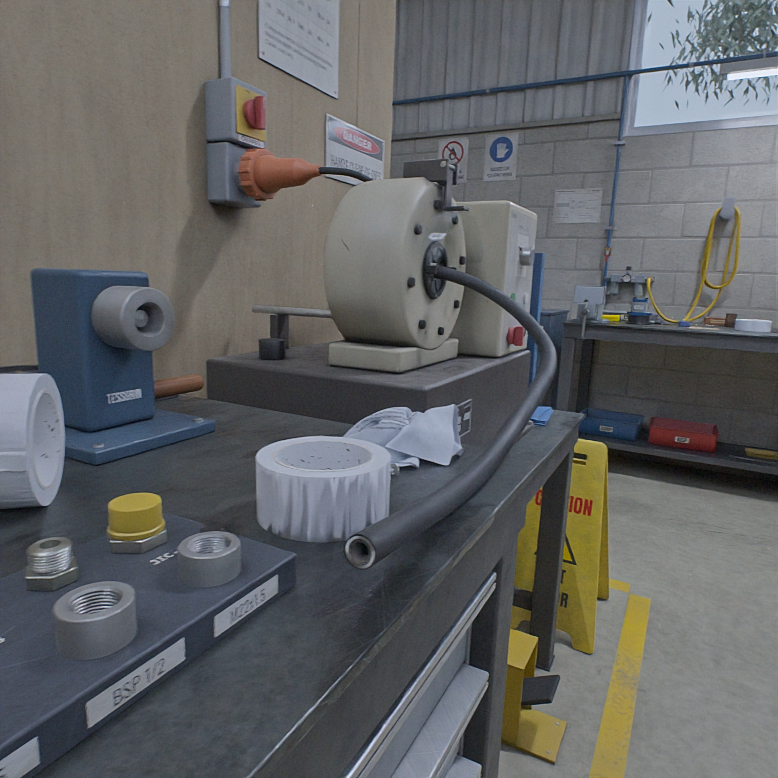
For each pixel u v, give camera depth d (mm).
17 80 789
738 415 3375
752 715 1481
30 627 268
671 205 3374
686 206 3338
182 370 1110
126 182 955
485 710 631
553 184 3673
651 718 1458
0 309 806
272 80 1232
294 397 931
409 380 865
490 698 628
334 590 349
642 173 3421
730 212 3115
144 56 956
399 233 867
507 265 1118
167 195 1030
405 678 378
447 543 418
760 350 2640
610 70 3423
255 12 1165
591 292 2927
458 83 3870
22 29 787
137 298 584
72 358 602
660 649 1740
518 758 1321
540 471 1165
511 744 1351
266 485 421
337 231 909
